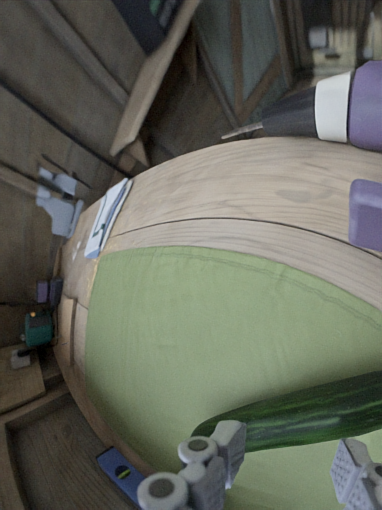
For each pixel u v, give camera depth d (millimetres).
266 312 128
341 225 91
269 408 119
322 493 175
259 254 113
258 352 140
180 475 51
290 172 71
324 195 81
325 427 106
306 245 104
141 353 171
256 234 106
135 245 122
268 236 105
